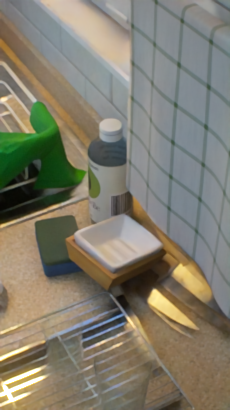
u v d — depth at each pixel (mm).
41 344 921
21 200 1175
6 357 901
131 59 893
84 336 959
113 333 965
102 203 1072
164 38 797
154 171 931
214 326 974
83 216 1141
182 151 853
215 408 873
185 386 900
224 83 724
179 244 954
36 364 924
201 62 747
